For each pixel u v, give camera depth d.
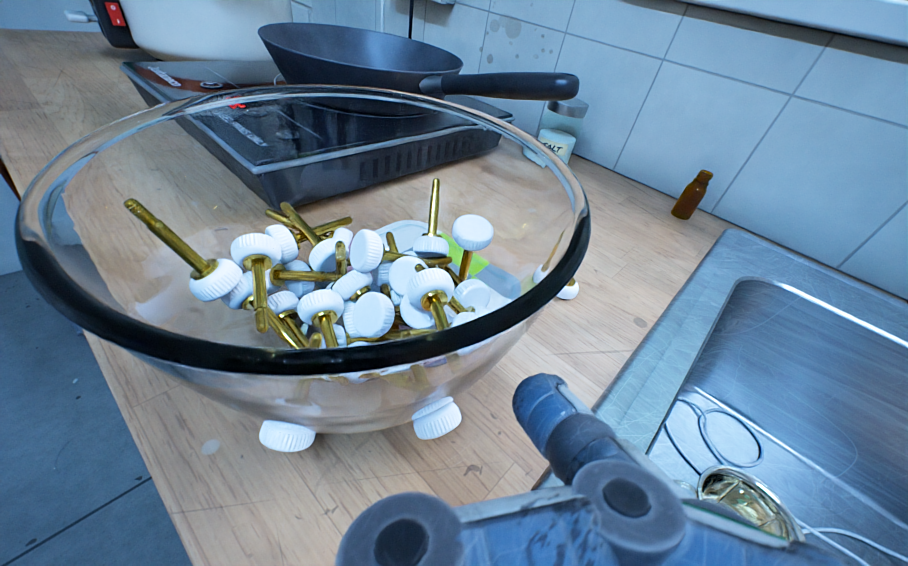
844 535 0.372
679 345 0.287
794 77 0.400
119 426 1.017
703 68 0.448
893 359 0.352
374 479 0.179
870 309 0.379
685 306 0.325
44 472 0.909
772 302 0.399
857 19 0.346
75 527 0.841
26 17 1.070
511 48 0.599
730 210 0.487
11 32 0.583
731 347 0.441
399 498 0.056
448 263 0.244
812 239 0.443
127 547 0.830
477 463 0.193
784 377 0.417
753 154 0.449
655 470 0.074
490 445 0.202
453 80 0.361
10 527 0.823
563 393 0.100
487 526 0.051
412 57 0.525
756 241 0.457
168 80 0.377
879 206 0.396
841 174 0.405
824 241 0.437
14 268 1.345
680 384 0.256
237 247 0.185
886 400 0.366
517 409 0.106
